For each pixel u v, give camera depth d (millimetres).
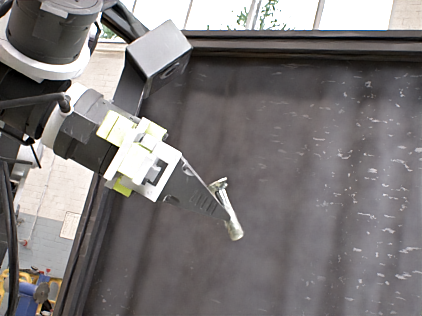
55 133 475
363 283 968
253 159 1123
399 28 5995
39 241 7158
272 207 1083
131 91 498
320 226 1035
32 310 4264
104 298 1185
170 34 489
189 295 1112
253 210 1095
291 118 1117
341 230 1016
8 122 486
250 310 1047
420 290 925
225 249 1094
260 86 1161
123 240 1207
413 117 1013
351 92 1081
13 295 659
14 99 443
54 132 475
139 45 484
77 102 473
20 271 6123
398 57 1025
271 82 1154
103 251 1227
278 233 1066
